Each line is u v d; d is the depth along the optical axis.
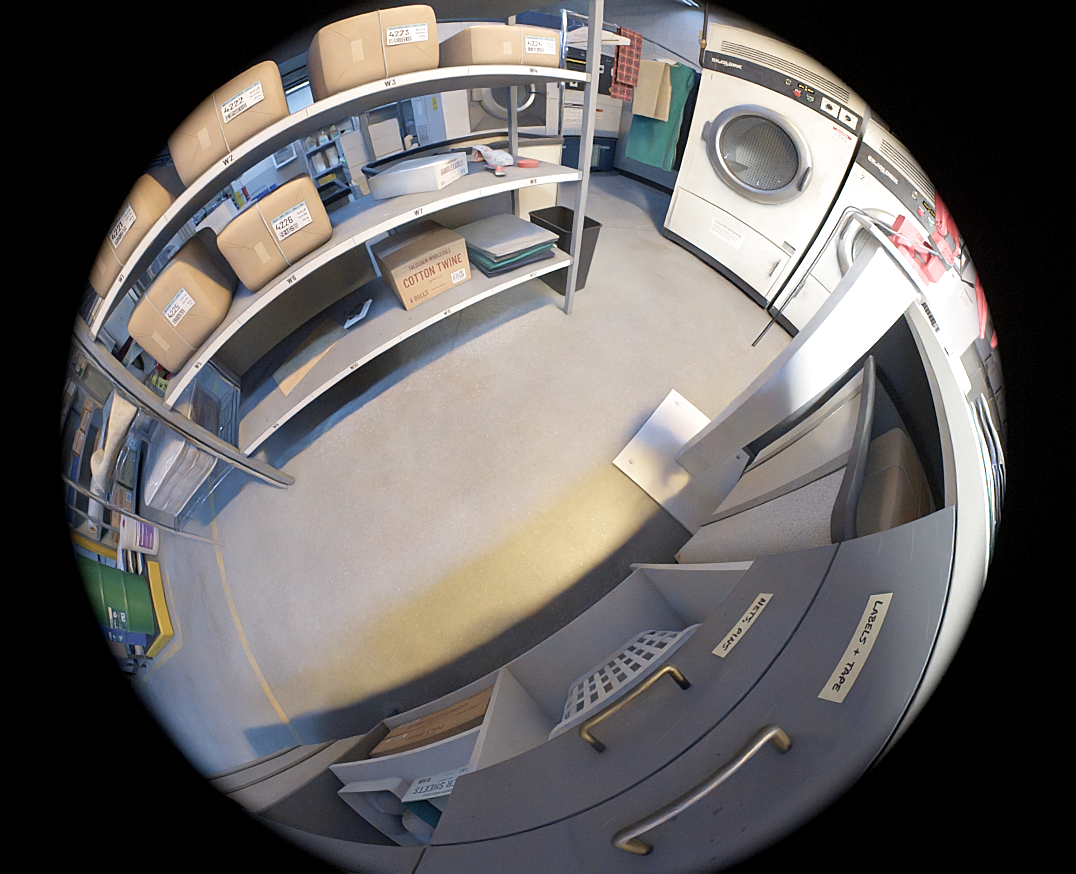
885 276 0.132
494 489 0.913
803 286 0.975
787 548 0.294
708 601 0.444
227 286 0.376
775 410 0.494
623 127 1.908
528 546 0.838
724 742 0.080
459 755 0.275
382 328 0.797
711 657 0.183
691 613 0.552
